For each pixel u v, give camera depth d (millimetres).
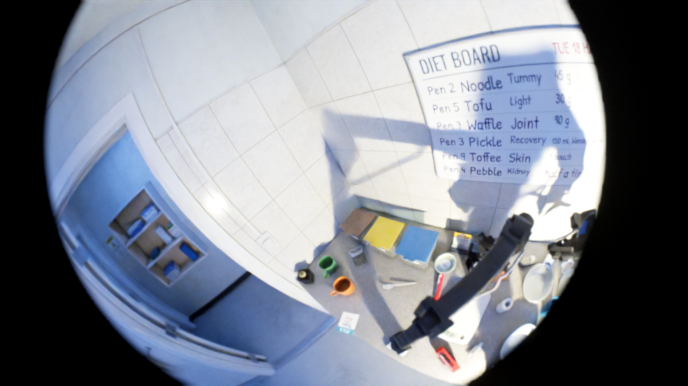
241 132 681
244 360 547
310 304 864
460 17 249
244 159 688
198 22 524
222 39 605
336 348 775
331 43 547
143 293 799
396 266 634
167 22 433
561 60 94
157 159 456
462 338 191
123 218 970
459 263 475
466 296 154
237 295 1607
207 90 588
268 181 751
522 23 143
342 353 715
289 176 814
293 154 829
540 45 127
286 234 794
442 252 568
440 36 313
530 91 198
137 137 403
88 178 680
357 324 453
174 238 1308
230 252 608
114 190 944
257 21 695
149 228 1185
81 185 579
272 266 734
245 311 1347
